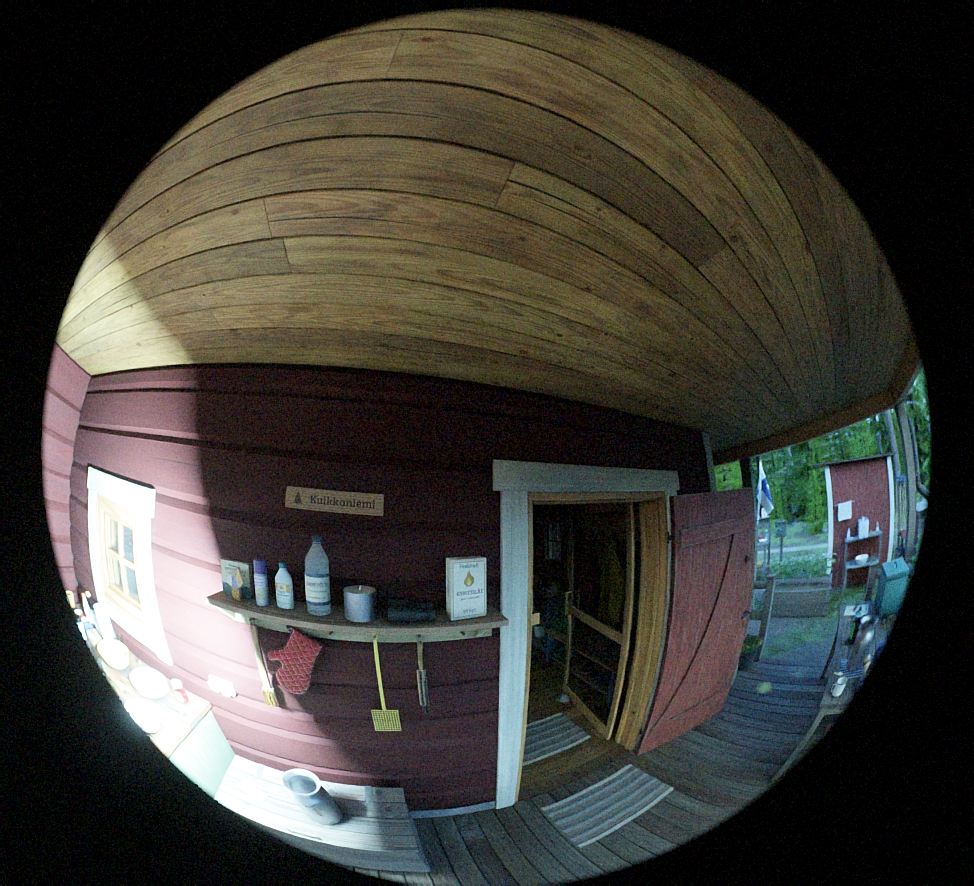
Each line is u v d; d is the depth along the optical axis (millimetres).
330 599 677
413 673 750
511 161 280
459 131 217
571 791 606
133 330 311
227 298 461
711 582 1150
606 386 1121
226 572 550
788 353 600
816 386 726
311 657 594
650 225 365
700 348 752
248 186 191
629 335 758
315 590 631
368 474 895
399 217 391
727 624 1069
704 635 1043
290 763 358
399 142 224
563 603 2694
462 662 819
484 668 836
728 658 990
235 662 505
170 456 586
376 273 535
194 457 643
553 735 1259
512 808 516
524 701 831
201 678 367
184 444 629
